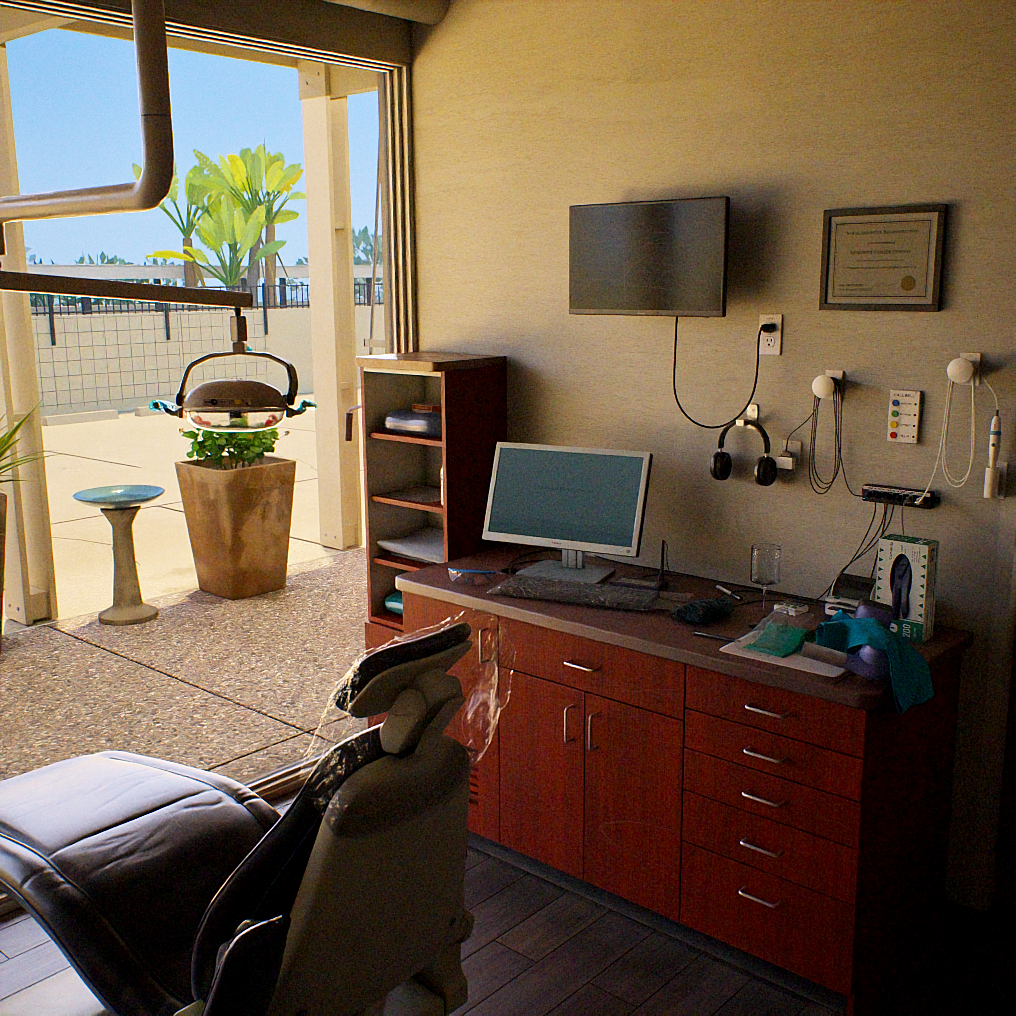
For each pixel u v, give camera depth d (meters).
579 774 3.093
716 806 2.802
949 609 2.927
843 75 2.900
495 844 3.467
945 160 2.764
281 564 6.440
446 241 3.916
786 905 2.710
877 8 2.818
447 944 1.936
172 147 1.785
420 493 3.986
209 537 6.261
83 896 2.032
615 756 2.997
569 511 3.379
